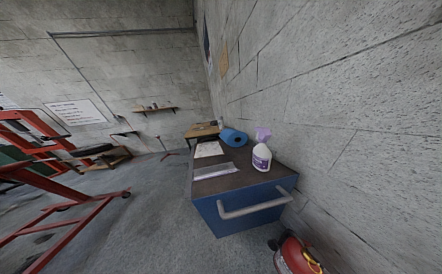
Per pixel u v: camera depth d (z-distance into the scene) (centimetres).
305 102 31.8
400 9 15.1
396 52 16.3
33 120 150.5
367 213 25.2
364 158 23.1
